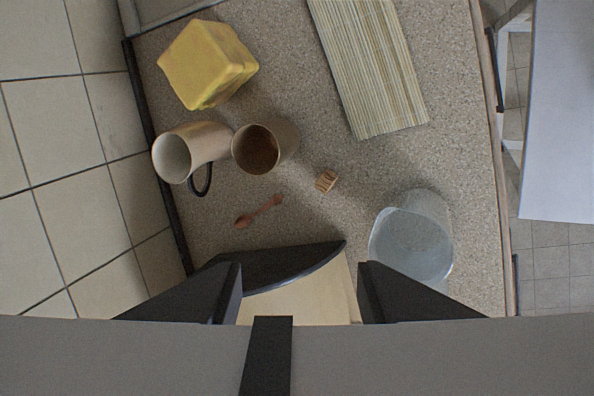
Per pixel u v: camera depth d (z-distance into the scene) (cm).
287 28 63.5
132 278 70.1
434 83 58.0
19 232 52.1
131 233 71.2
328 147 66.8
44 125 57.3
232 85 65.1
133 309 7.3
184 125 62.4
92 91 66.2
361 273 9.0
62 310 56.6
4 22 52.1
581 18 54.8
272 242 76.0
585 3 54.0
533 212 65.6
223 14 66.6
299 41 63.4
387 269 9.0
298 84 65.6
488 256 62.2
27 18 55.5
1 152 50.8
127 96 73.6
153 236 76.4
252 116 70.1
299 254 68.9
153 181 77.9
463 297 65.6
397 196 64.9
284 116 68.0
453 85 57.1
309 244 72.5
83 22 65.2
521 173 67.0
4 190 50.7
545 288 141.3
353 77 61.2
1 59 51.5
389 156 63.6
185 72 61.0
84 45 65.2
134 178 73.4
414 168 62.7
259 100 68.8
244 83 68.9
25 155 54.1
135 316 7.1
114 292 66.0
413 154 62.1
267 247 76.7
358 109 62.3
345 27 59.4
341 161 66.7
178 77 61.7
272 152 69.3
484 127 57.1
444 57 56.4
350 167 66.4
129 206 71.6
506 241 60.5
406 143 62.0
